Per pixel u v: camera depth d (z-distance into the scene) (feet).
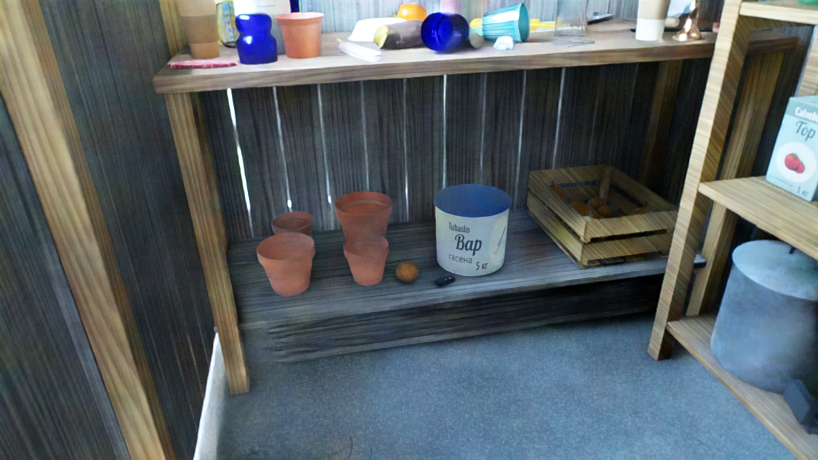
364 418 4.643
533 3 5.533
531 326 5.649
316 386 4.998
